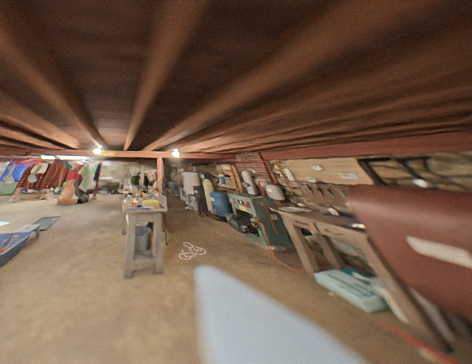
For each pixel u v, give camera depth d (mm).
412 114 864
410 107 873
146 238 1743
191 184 4201
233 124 1176
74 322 1018
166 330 971
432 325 924
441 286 826
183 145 2072
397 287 1016
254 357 387
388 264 990
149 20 413
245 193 2743
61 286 1322
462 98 741
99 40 480
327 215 1583
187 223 2816
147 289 1295
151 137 2059
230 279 655
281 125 1196
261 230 2068
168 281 1387
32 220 2926
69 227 2601
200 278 660
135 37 468
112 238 2211
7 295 1227
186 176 4388
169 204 4235
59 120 1322
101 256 1767
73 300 1185
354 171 1616
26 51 410
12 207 3837
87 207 3877
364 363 813
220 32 449
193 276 1452
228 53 532
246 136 1520
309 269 1464
